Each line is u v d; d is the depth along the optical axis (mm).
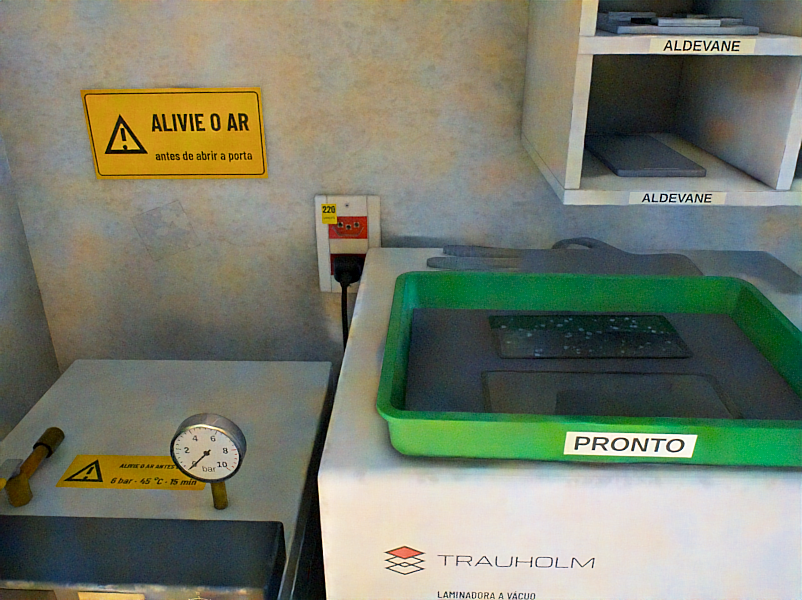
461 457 382
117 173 769
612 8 679
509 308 549
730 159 594
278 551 463
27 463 563
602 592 404
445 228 792
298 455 610
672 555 389
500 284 543
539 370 454
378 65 716
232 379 730
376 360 488
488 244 799
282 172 769
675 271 622
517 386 437
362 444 398
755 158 549
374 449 394
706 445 365
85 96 733
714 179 549
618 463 380
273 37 707
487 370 454
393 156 757
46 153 766
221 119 740
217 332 859
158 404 686
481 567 398
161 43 712
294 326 852
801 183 537
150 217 796
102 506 549
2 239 763
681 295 536
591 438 366
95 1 696
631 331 505
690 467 376
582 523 381
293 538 522
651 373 449
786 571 392
